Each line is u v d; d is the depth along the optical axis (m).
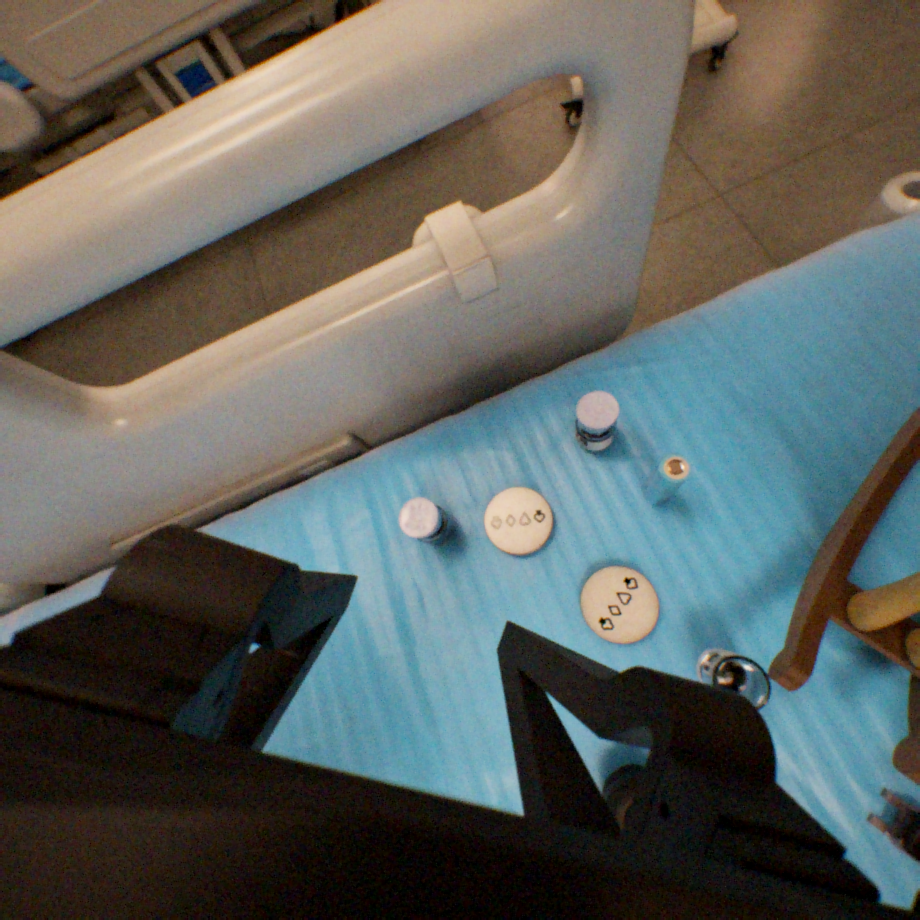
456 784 0.300
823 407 0.324
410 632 0.334
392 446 0.390
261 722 0.087
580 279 0.353
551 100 1.317
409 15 0.185
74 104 0.944
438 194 1.298
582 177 0.285
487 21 0.187
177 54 0.880
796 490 0.310
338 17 1.457
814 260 0.363
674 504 0.324
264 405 0.350
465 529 0.348
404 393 0.406
